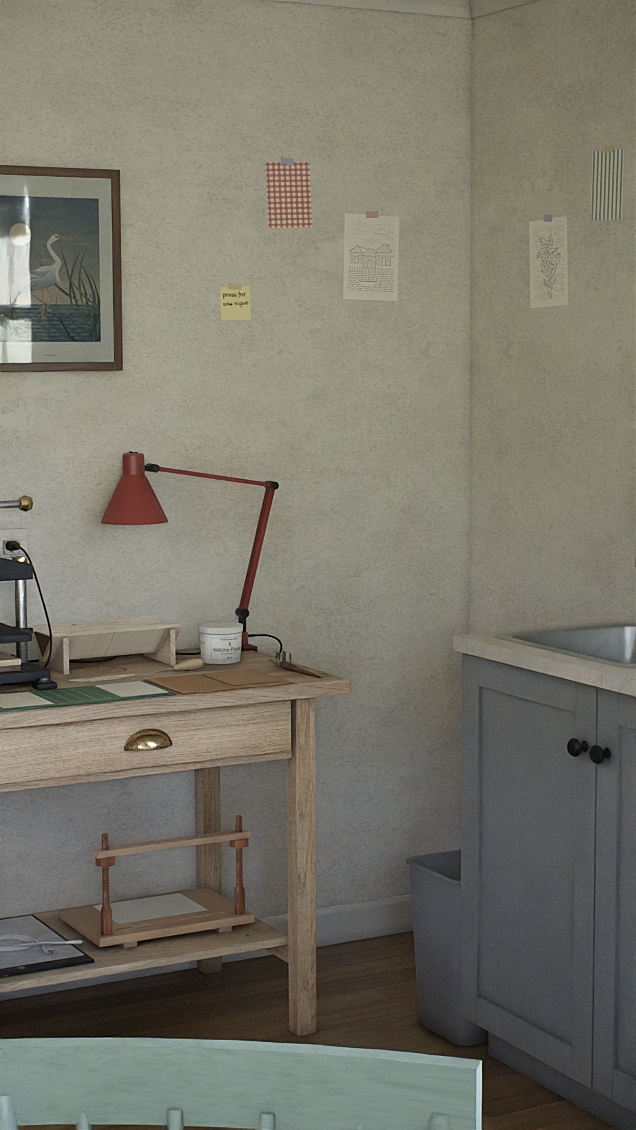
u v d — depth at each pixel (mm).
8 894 4315
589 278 4307
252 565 4446
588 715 3489
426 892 4072
